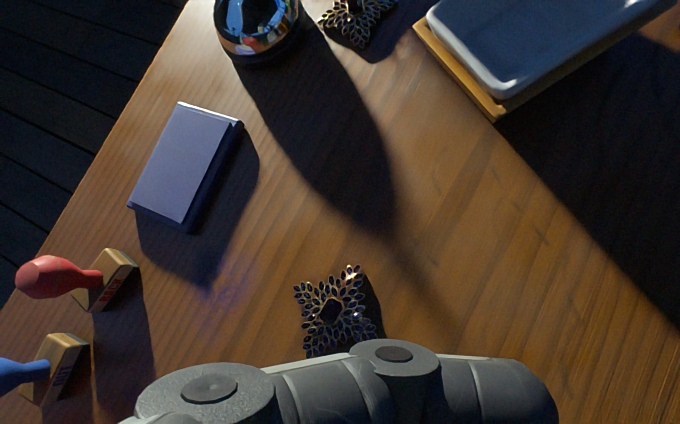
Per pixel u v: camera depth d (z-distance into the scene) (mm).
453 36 233
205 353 279
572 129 250
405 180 271
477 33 256
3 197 1562
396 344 90
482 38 254
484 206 253
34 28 1779
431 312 245
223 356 274
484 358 87
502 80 246
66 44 1698
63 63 1672
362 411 68
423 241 258
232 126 308
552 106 257
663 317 214
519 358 227
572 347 221
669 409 204
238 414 56
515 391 75
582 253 231
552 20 248
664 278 218
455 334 239
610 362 215
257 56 316
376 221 270
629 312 218
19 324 329
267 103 318
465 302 242
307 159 296
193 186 301
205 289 291
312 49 320
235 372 70
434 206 262
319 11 328
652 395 207
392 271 258
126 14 1643
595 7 240
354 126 292
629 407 208
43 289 247
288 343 265
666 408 204
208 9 363
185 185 303
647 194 230
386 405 71
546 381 220
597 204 236
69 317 317
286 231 285
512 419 72
